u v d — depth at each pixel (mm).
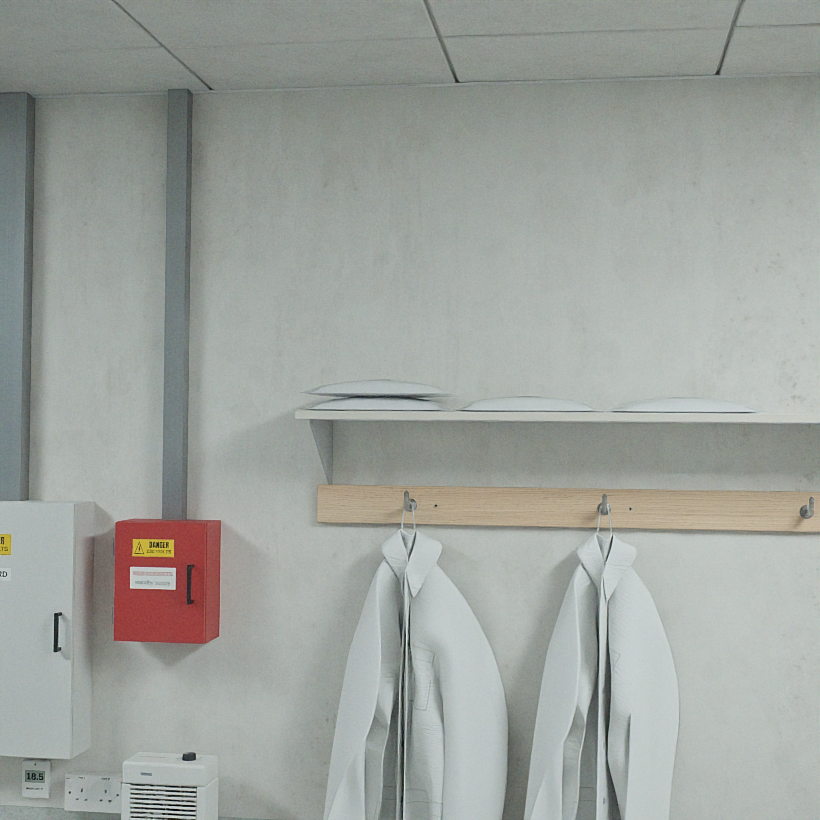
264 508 3108
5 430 3154
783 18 2565
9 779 3183
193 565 2997
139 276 3167
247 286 3128
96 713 3156
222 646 3115
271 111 3130
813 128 2947
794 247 2947
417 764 2955
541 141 3035
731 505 2933
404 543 2991
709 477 2961
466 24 2624
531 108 3040
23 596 3059
